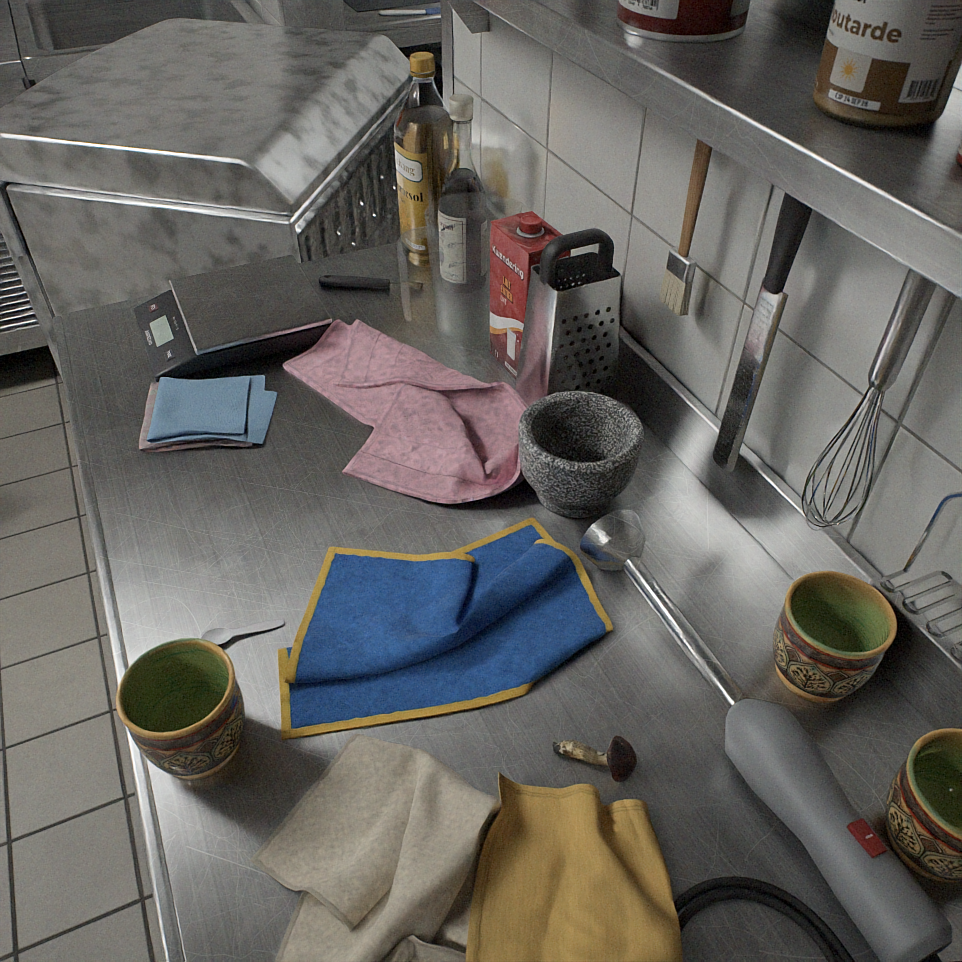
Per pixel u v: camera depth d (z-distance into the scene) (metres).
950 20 0.466
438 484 0.945
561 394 0.923
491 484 0.947
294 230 1.481
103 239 1.585
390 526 0.908
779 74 0.584
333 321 1.197
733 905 0.628
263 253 1.518
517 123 1.151
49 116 1.563
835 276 0.712
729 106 0.541
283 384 1.090
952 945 0.609
